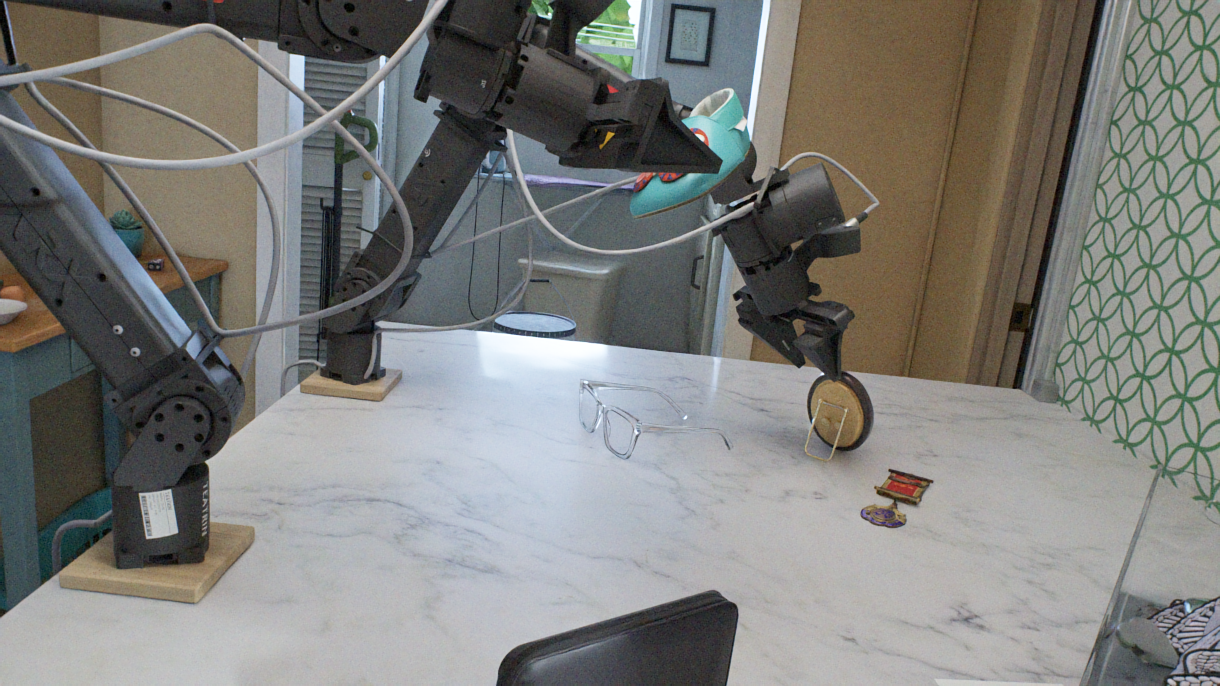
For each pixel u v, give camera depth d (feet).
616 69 2.861
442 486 2.635
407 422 3.120
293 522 2.322
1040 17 5.243
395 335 4.226
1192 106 3.437
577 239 15.567
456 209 15.467
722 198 2.795
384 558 2.192
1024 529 2.763
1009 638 2.123
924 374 6.547
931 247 6.620
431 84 1.863
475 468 2.790
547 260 13.708
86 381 6.668
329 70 10.270
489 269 15.714
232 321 6.872
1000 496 3.013
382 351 3.943
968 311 5.759
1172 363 3.397
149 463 1.872
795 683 1.863
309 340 11.025
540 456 2.942
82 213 1.807
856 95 6.408
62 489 6.494
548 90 1.910
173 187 6.629
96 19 6.313
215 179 6.610
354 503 2.466
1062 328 4.263
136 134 6.538
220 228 6.699
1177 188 3.480
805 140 6.489
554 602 2.076
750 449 3.211
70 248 1.770
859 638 2.058
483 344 4.232
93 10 1.685
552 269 13.386
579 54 2.862
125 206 6.667
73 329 1.811
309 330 11.016
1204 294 3.251
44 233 1.752
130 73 6.433
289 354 7.024
